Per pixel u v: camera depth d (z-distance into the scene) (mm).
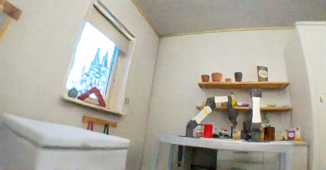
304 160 1087
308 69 1243
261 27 2135
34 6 875
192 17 2233
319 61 1214
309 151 1097
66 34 1146
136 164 2060
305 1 1491
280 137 1291
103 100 1517
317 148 1017
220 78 2014
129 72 1974
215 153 1854
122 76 1945
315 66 1220
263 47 2051
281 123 1677
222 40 2325
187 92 2274
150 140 2243
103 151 714
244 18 2055
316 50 1252
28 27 854
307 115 1220
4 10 683
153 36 2576
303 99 1329
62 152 511
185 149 1598
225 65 2189
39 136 446
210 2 1899
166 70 2517
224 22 2220
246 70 2053
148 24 2418
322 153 984
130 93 1990
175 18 2307
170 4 2040
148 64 2424
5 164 502
